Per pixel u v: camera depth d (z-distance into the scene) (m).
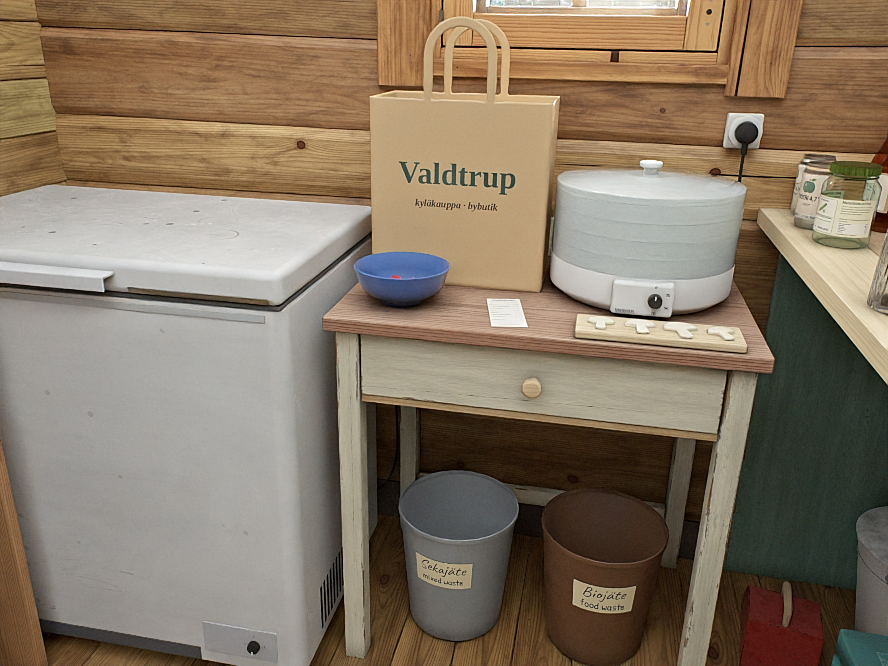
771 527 1.788
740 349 1.165
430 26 1.570
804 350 1.627
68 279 1.208
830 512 1.745
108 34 1.724
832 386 1.642
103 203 1.611
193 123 1.763
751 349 1.186
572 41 1.526
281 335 1.221
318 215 1.550
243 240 1.352
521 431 1.861
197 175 1.799
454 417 1.886
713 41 1.475
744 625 1.583
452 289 1.438
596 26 1.508
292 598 1.406
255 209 1.590
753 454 1.733
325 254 1.366
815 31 1.436
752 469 1.747
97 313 1.266
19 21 1.785
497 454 1.898
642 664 1.572
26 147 1.743
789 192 1.544
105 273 1.216
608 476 1.856
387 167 1.403
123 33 1.718
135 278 1.223
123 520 1.418
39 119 1.776
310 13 1.613
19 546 1.407
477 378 1.293
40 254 1.250
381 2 1.557
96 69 1.755
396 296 1.289
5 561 1.410
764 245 1.590
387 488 2.005
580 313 1.326
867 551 1.536
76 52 1.751
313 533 1.442
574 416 1.280
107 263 1.226
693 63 1.496
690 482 1.817
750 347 1.194
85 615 1.528
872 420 1.650
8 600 1.445
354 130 1.692
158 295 1.235
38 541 1.482
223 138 1.753
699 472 1.803
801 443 1.701
